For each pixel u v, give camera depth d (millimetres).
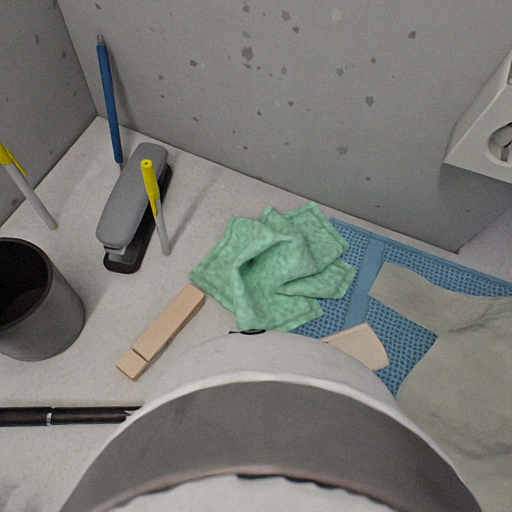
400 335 412
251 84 381
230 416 58
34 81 402
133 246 421
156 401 71
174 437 57
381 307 424
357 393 68
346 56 325
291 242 378
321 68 341
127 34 391
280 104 386
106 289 407
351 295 427
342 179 438
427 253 460
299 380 67
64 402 358
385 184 421
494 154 308
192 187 474
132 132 502
